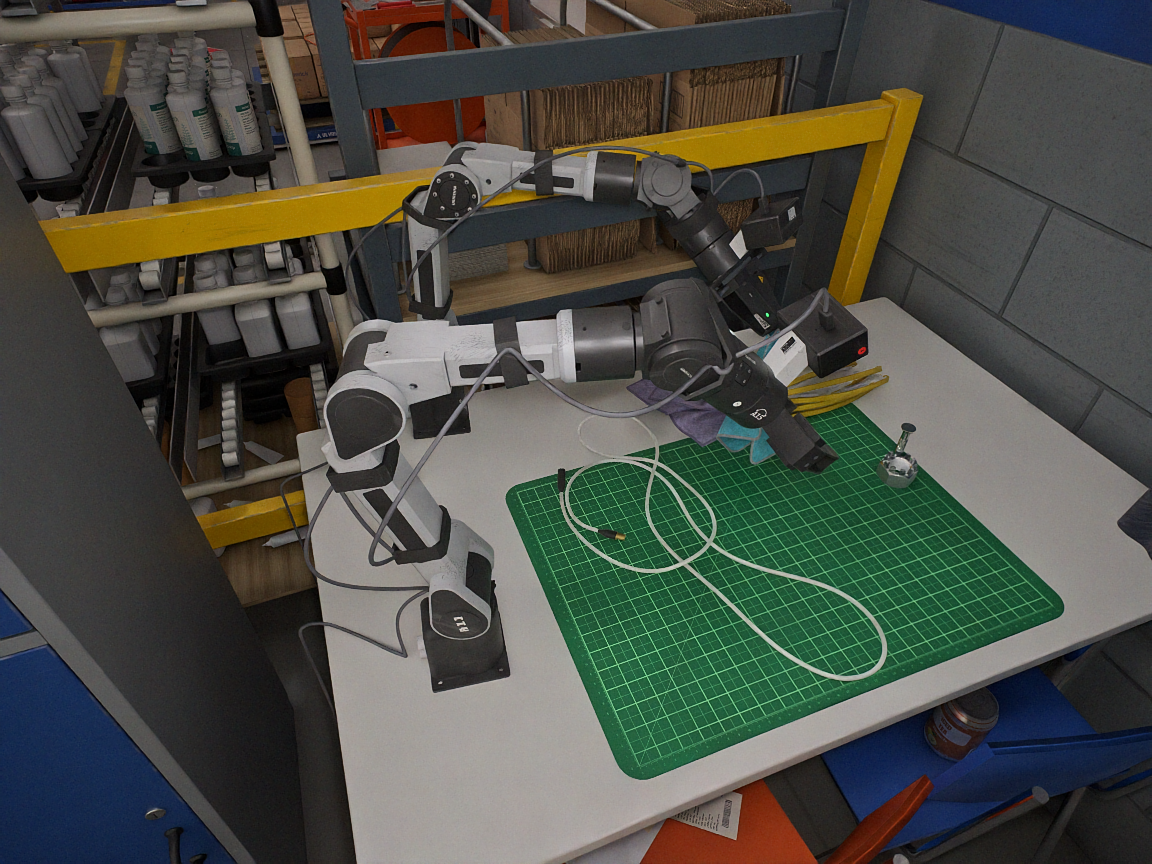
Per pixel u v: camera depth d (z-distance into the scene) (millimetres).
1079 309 1127
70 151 1397
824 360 604
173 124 1437
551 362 562
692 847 973
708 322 557
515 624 893
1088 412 1154
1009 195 1190
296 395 1798
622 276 1374
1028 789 750
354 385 543
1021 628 885
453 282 1349
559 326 555
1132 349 1068
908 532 997
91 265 956
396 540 691
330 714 1586
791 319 629
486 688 831
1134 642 1180
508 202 1107
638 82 1197
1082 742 709
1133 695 1206
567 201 1242
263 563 1659
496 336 559
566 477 1077
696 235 866
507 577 946
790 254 1492
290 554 1678
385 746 782
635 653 860
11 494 623
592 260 1392
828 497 1045
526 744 783
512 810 734
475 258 1339
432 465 1102
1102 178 1051
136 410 1022
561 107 1179
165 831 918
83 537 742
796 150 1238
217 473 1876
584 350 551
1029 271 1189
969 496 1050
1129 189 1022
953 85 1239
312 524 664
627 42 1112
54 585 656
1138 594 926
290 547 1693
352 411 557
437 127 3374
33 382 722
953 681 837
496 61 1062
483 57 1052
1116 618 900
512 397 1223
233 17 927
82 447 799
